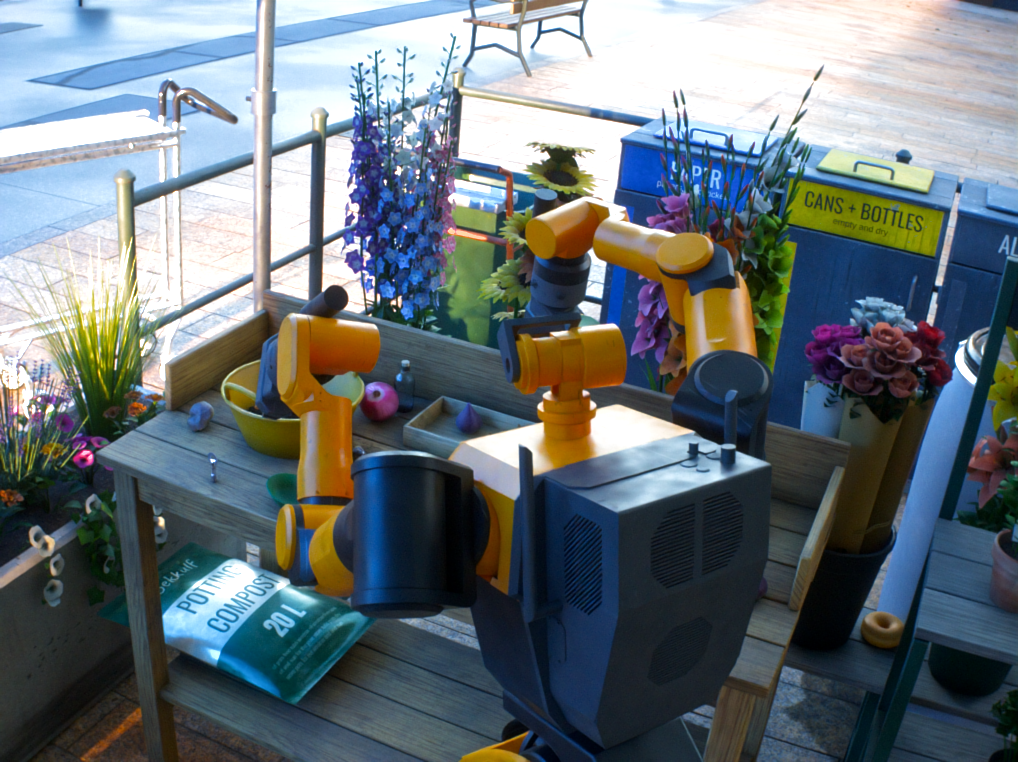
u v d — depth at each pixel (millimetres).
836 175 3435
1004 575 1603
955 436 2288
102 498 2342
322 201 3657
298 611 2312
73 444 2382
